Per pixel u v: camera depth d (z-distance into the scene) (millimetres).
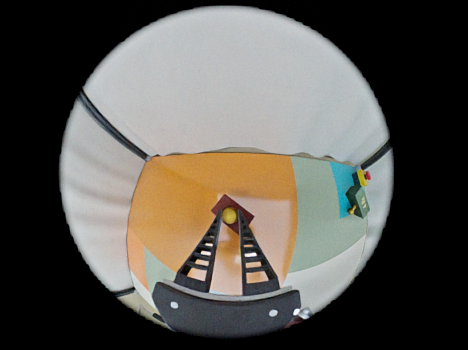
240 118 165
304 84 51
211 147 263
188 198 218
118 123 135
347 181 111
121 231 159
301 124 118
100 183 107
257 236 145
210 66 68
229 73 79
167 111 134
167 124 168
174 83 84
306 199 150
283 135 160
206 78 87
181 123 172
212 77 87
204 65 65
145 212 224
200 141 238
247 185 202
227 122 181
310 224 120
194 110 145
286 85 68
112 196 166
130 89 54
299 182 173
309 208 138
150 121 161
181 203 215
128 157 261
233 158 245
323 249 71
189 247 155
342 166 137
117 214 173
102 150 111
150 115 139
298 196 160
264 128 171
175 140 233
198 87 101
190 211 200
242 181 210
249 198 188
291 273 73
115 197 182
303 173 179
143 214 221
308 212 135
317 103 65
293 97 80
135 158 305
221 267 122
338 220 85
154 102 105
